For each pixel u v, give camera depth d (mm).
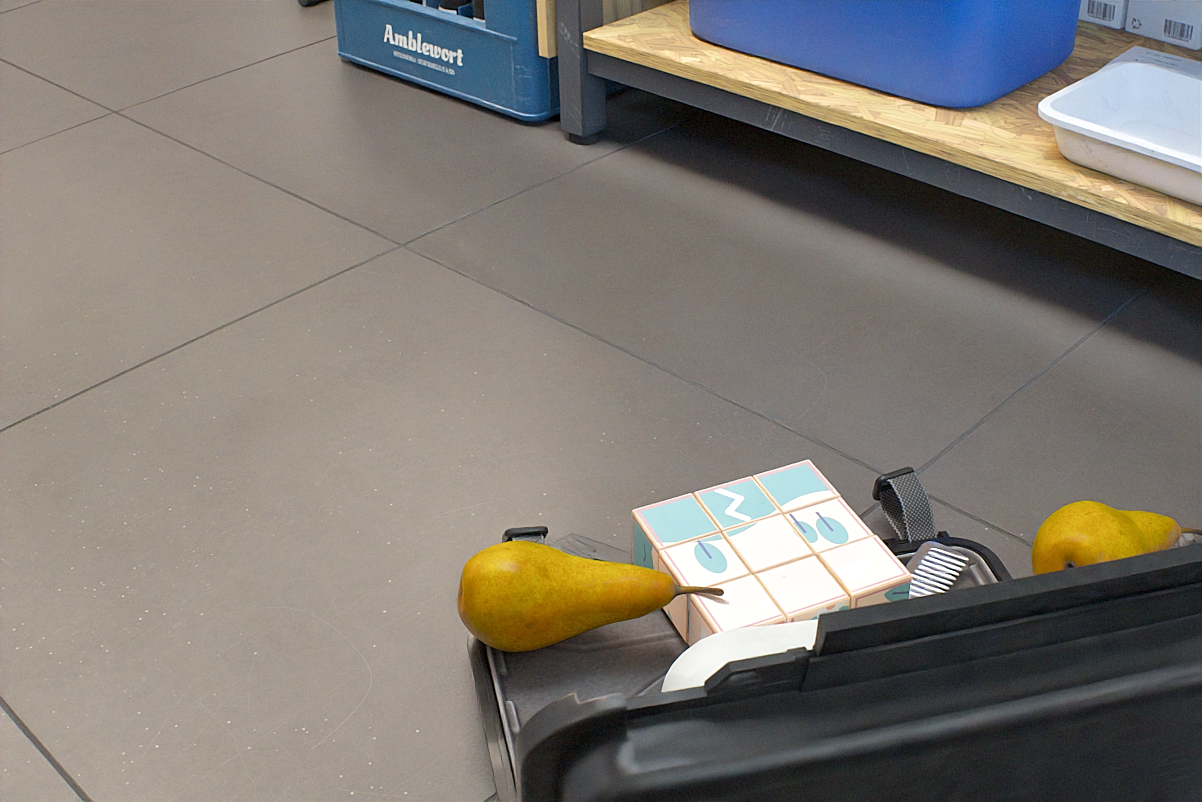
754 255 1400
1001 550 1008
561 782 510
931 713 506
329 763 861
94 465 1137
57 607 989
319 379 1235
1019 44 1332
